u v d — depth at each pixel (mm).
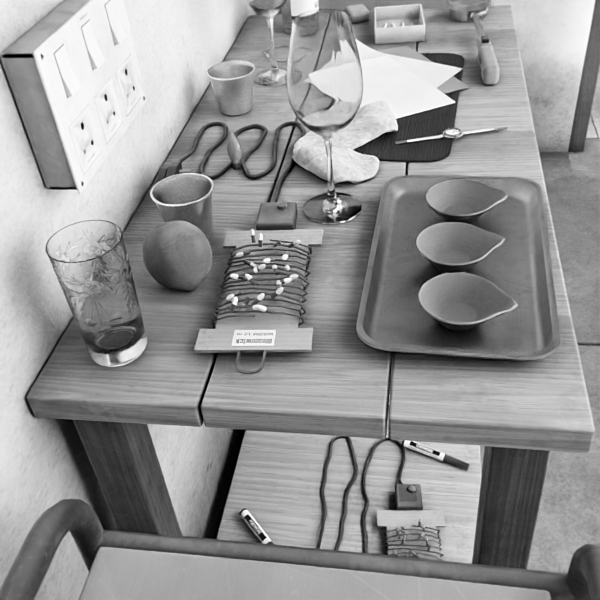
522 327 699
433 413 626
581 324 1856
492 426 613
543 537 1411
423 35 1275
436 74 1161
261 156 1010
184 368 695
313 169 940
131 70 814
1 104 638
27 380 693
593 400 1662
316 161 937
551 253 785
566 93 2396
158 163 1008
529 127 1007
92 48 717
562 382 642
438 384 652
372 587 541
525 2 2239
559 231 2171
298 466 1349
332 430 648
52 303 734
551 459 1547
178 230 750
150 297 785
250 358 698
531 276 756
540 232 786
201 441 1250
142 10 939
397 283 766
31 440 704
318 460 1356
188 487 1189
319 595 539
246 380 676
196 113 1135
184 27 1098
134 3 913
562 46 2304
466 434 624
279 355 698
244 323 714
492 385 646
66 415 692
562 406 621
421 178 891
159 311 765
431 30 1319
